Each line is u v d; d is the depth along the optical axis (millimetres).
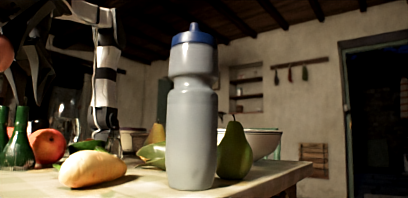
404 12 2468
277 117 3274
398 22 2499
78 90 7361
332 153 2769
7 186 258
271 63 3445
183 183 289
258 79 3636
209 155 298
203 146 294
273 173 444
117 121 727
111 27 727
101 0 2681
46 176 337
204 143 295
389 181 4115
